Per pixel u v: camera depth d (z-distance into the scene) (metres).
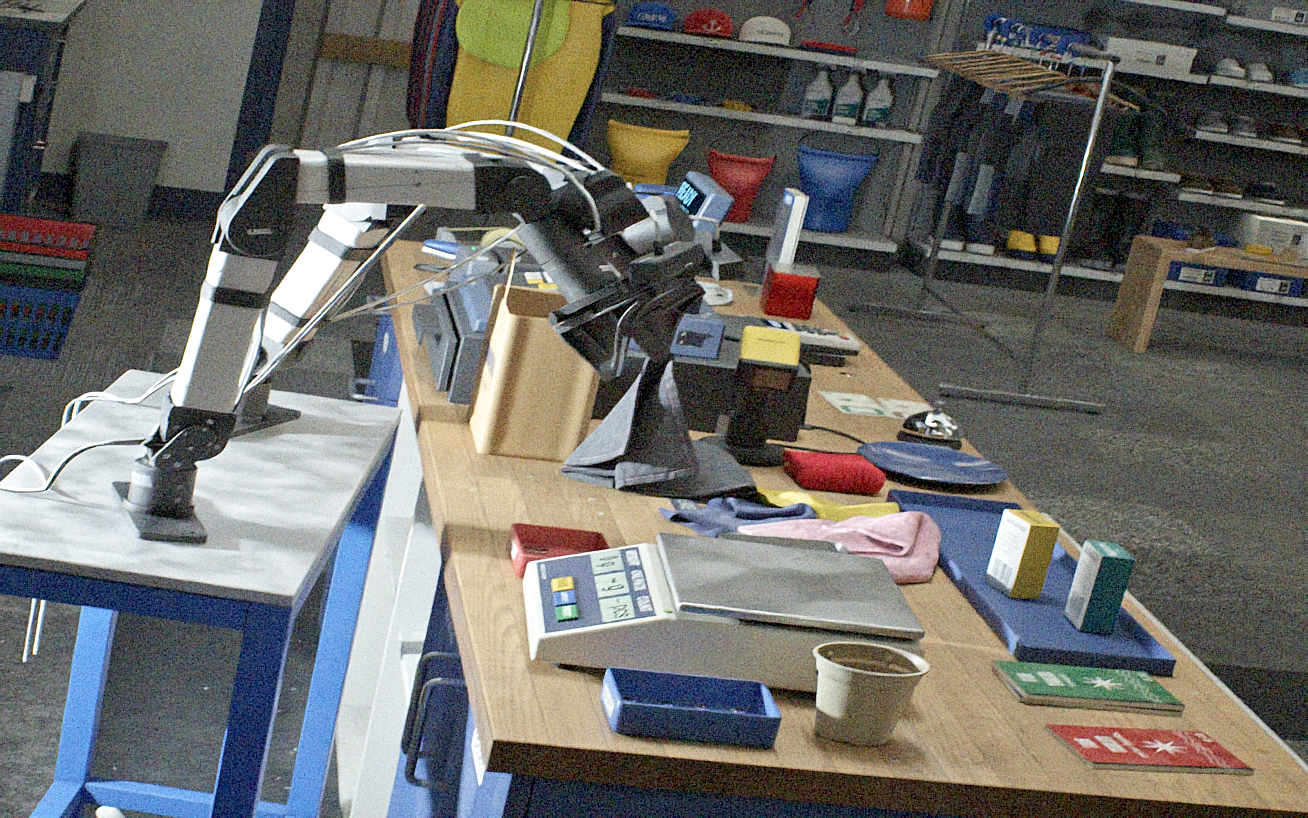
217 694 4.646
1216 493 7.540
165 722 4.465
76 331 7.451
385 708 3.762
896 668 2.384
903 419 3.795
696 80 10.829
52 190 9.426
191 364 2.782
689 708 2.368
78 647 3.590
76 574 2.638
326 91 10.740
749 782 2.258
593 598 2.503
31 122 8.152
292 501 2.988
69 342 7.296
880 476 3.294
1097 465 7.682
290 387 7.148
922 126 11.079
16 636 4.783
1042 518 2.914
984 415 8.172
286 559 2.758
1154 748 2.434
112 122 9.383
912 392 4.008
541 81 8.096
